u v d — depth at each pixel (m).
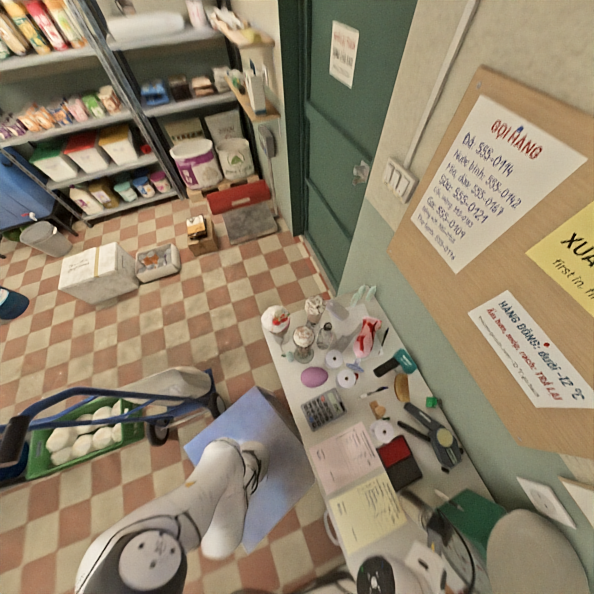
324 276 1.898
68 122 1.498
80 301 1.770
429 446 0.685
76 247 2.059
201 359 1.559
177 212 2.282
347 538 0.574
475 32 0.298
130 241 2.091
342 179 1.112
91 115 1.584
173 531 0.311
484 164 0.350
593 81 0.219
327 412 0.722
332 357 0.768
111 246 1.669
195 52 1.699
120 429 1.221
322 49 0.853
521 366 0.407
